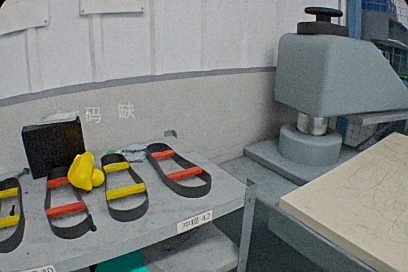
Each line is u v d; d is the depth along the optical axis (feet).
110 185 2.041
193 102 3.167
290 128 3.353
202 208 1.792
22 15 1.790
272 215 2.111
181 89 3.015
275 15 3.512
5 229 1.402
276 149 3.518
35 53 2.008
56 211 1.521
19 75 2.027
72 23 2.159
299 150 3.074
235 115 3.621
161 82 2.845
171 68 2.918
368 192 2.018
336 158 3.121
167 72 2.908
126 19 2.443
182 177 2.037
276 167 3.126
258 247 2.878
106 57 2.470
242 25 3.257
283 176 3.058
